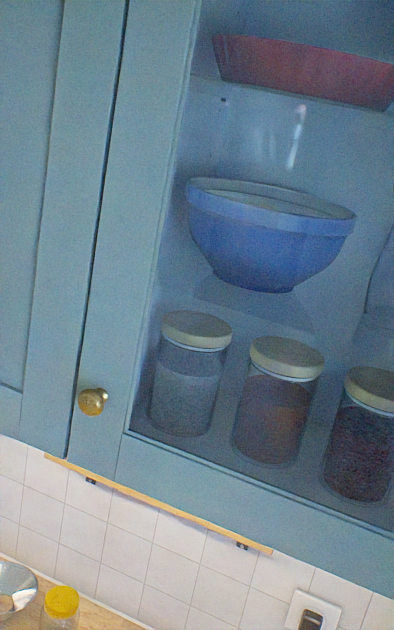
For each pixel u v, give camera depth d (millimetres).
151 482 752
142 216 670
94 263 707
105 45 638
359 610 1064
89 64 650
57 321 746
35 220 732
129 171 663
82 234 703
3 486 1311
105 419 754
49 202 709
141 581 1232
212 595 1174
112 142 662
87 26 641
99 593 1283
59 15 658
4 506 1325
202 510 734
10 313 780
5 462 1292
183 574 1188
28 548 1328
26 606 1250
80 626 1229
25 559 1340
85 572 1283
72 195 696
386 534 657
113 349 725
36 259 745
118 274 698
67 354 752
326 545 683
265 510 702
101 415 755
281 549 706
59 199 703
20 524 1320
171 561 1191
